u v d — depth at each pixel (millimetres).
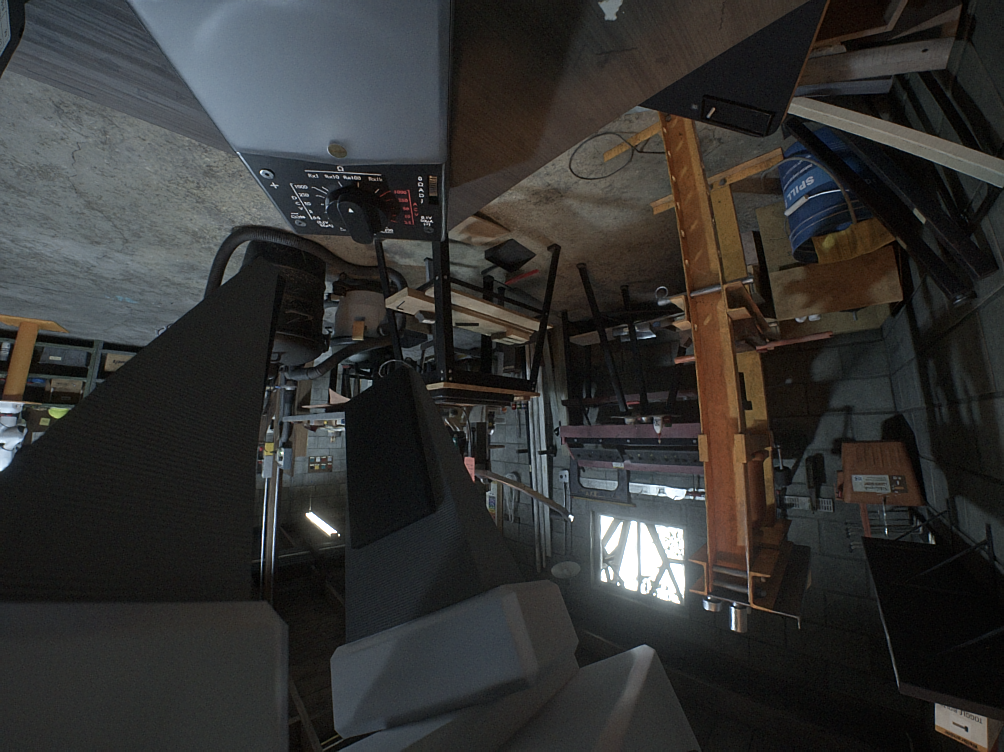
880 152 662
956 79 507
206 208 1359
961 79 486
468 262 1940
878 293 1064
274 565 2648
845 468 1409
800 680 1677
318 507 5324
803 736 1413
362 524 56
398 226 192
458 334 3436
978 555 744
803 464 1848
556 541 3061
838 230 1088
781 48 451
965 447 787
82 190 1173
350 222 170
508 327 1743
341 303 2049
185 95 138
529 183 1290
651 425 2104
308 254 1704
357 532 56
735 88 557
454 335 3472
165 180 1171
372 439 65
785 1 103
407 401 65
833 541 1689
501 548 56
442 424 68
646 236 1642
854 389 1714
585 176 1244
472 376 1374
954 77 509
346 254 1820
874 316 1356
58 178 1094
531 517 3313
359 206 158
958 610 633
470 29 120
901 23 456
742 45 483
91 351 3433
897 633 591
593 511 2900
